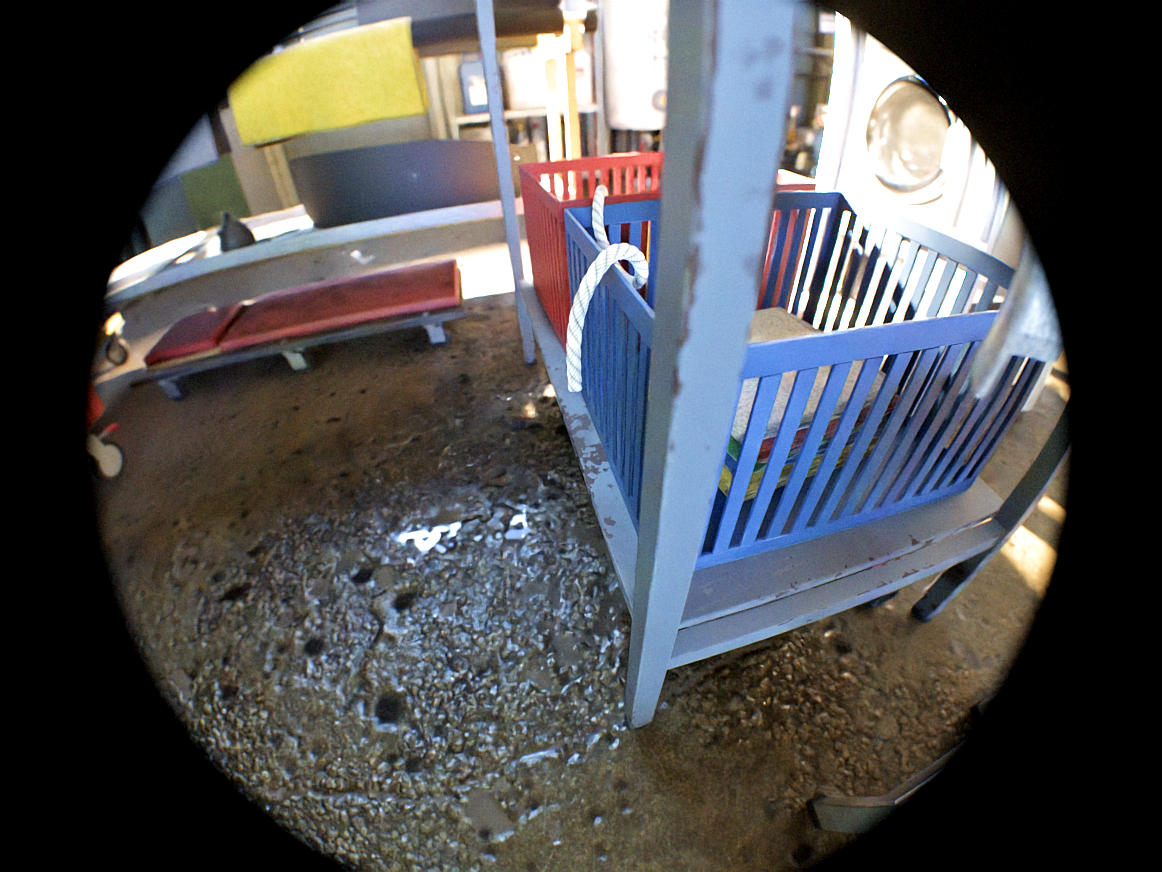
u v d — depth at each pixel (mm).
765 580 354
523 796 406
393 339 1165
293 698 481
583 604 569
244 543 665
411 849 366
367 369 1055
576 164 729
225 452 844
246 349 989
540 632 543
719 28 79
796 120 2082
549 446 805
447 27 700
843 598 347
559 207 480
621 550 385
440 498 723
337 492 744
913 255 418
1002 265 320
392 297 1091
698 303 123
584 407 545
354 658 522
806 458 295
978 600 518
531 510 693
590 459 474
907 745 402
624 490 412
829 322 867
